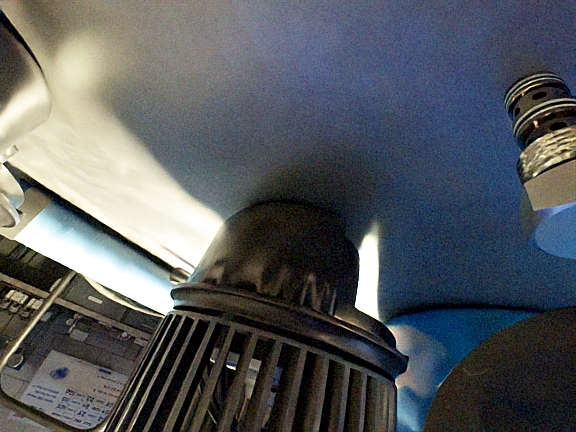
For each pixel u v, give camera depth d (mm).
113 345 2764
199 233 258
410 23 83
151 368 120
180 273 330
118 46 119
